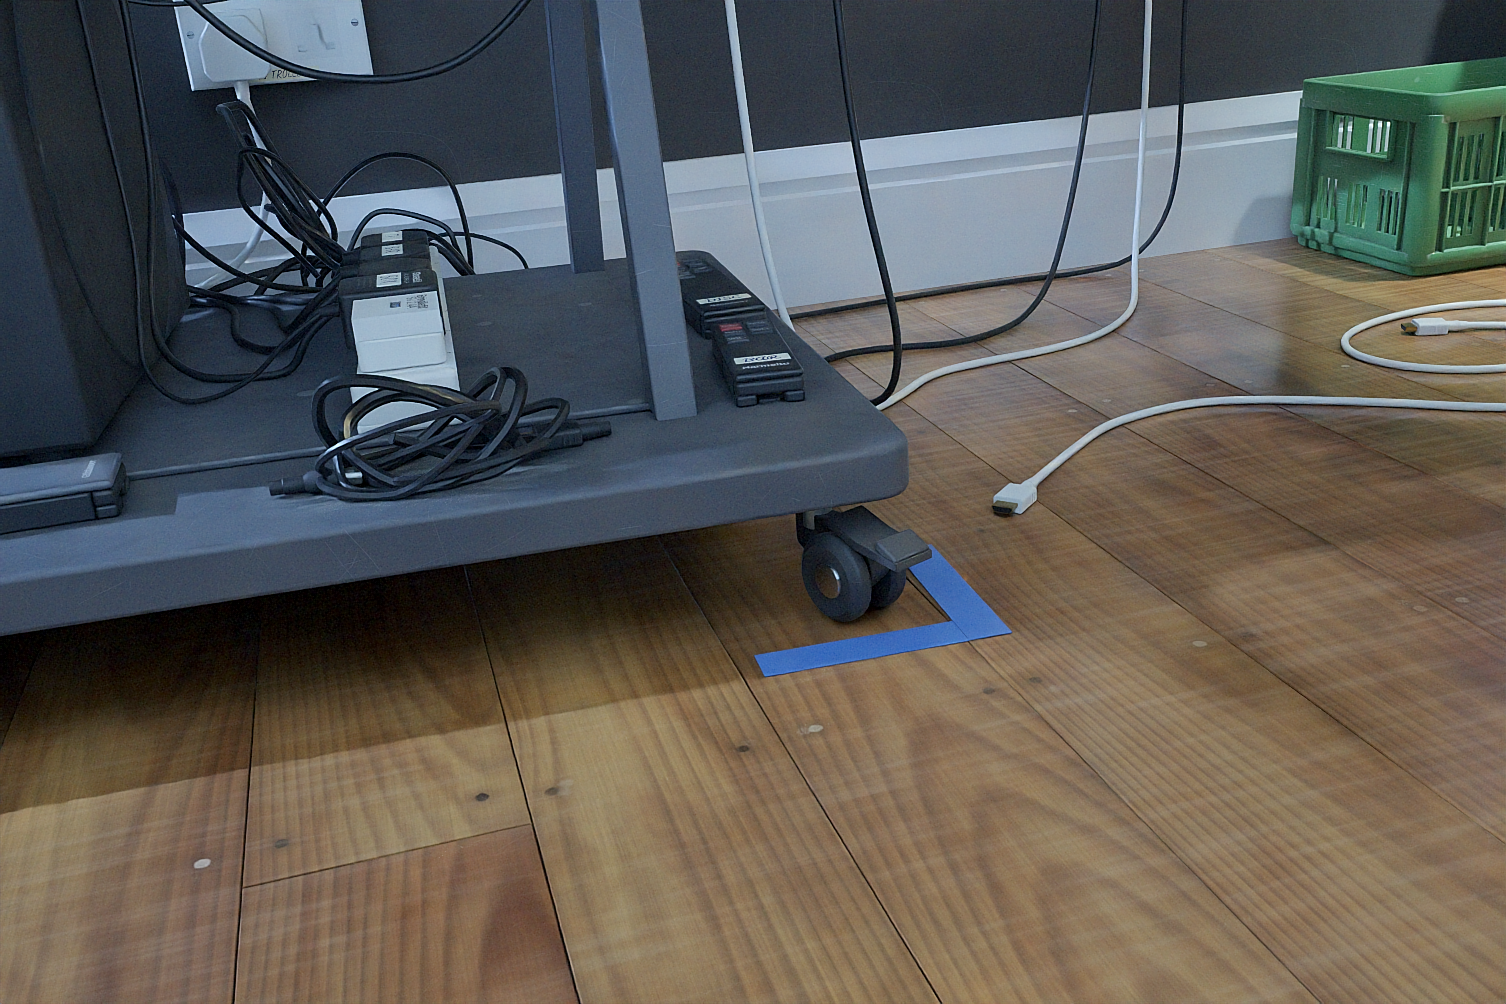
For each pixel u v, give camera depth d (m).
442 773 0.658
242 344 0.988
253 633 0.810
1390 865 0.552
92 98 0.856
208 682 0.758
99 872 0.604
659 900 0.561
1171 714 0.665
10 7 0.731
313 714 0.718
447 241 1.271
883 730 0.668
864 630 0.764
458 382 0.793
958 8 1.392
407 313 0.785
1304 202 1.500
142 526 0.699
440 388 0.747
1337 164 1.446
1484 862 0.550
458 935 0.550
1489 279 1.347
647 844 0.596
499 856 0.596
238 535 0.679
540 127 1.316
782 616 0.786
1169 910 0.536
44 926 0.573
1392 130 1.355
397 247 1.004
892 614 0.779
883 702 0.692
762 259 1.401
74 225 0.777
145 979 0.538
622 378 0.863
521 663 0.755
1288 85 1.525
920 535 0.877
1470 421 0.998
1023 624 0.758
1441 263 1.362
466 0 1.261
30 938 0.566
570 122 1.081
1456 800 0.589
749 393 0.808
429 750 0.678
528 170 1.326
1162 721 0.659
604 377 0.868
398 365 0.793
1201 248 1.540
